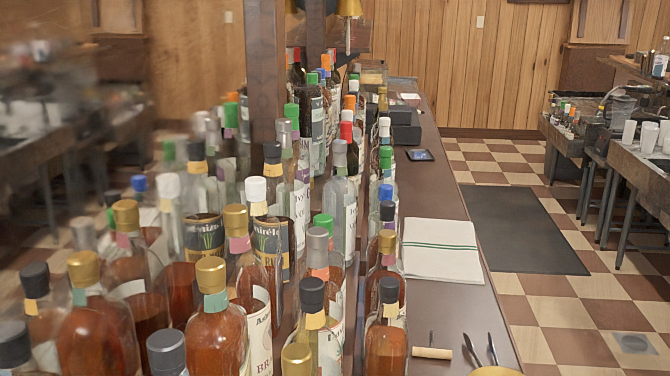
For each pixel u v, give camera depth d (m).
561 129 4.144
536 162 5.399
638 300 3.151
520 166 5.281
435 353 1.262
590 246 3.762
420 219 1.958
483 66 5.849
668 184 2.781
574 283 3.313
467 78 5.906
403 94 3.601
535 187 4.774
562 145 4.033
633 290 3.249
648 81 4.256
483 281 1.582
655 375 2.565
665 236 3.763
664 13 5.540
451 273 1.612
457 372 1.228
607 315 3.009
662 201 2.832
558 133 4.130
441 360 1.265
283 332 0.990
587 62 5.578
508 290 3.230
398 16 5.721
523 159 5.479
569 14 5.603
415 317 1.420
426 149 2.719
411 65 5.896
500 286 3.270
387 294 0.881
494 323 1.401
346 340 1.090
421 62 5.877
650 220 4.000
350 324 1.139
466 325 1.391
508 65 5.828
